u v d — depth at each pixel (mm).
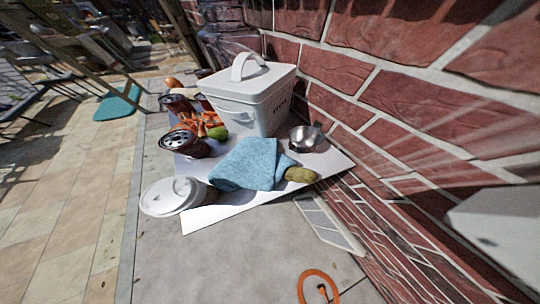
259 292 746
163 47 4809
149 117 1899
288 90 336
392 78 180
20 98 1729
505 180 144
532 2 91
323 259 836
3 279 797
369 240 508
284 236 920
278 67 296
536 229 73
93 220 1006
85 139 1608
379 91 202
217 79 257
